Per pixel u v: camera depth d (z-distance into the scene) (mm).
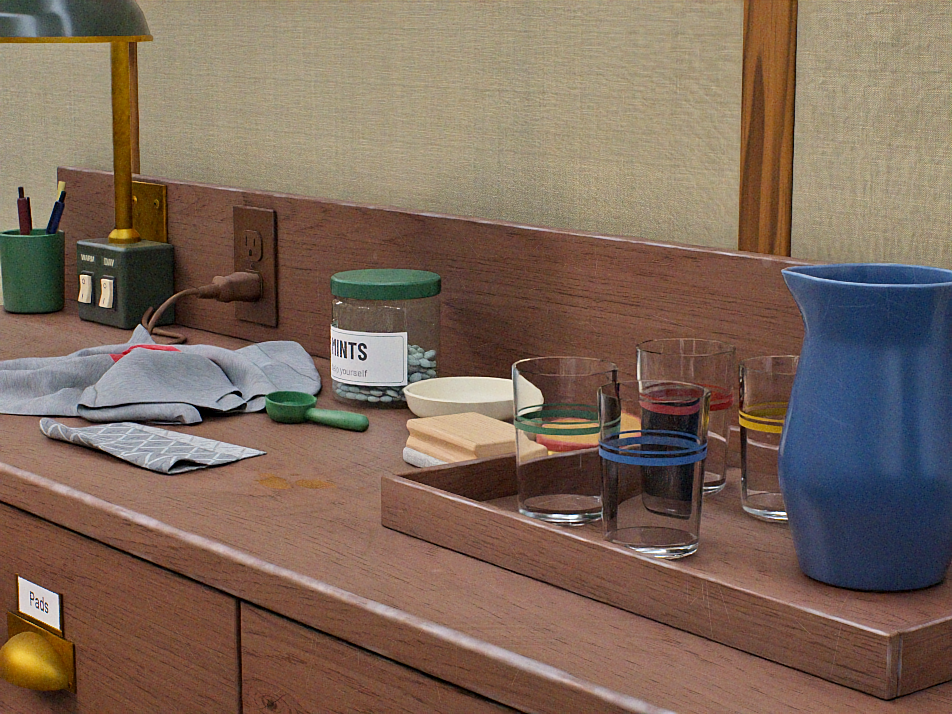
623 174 1607
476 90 1733
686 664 1019
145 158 2164
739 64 1499
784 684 989
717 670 1010
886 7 1389
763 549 1213
